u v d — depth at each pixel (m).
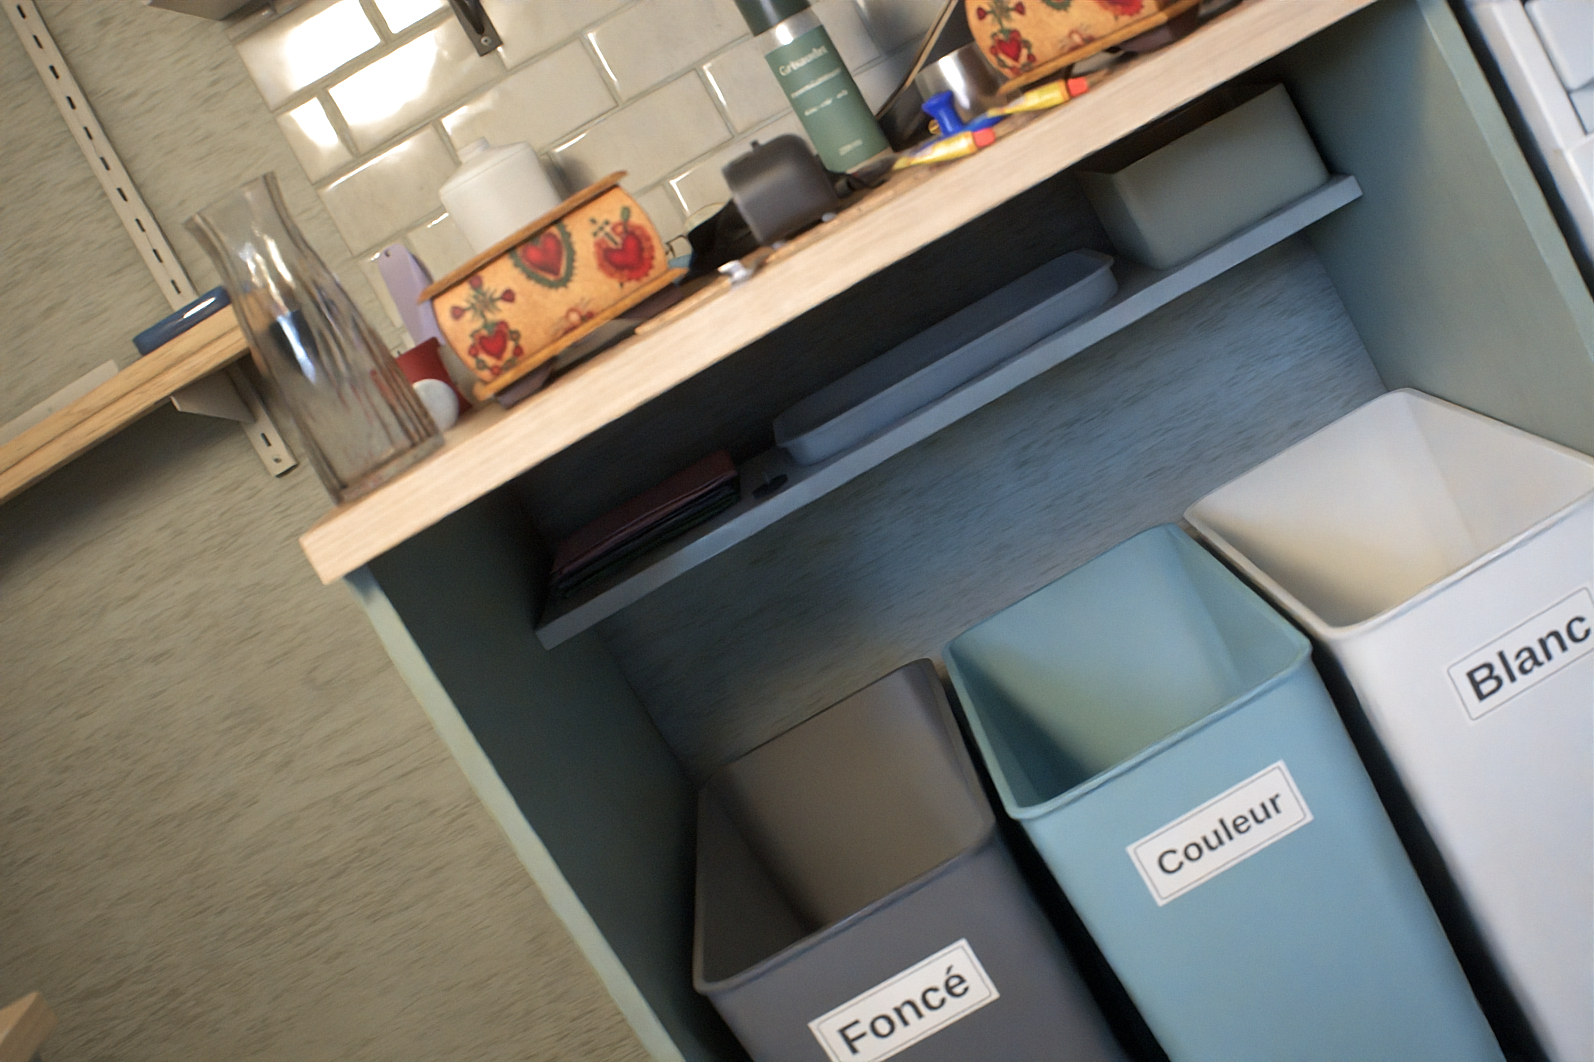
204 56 1.789
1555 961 1.481
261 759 1.903
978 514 1.954
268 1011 1.944
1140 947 1.431
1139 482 1.969
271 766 1.905
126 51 1.778
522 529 1.837
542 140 1.842
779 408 1.913
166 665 1.876
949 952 1.411
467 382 1.457
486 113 1.831
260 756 1.902
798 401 1.914
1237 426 1.972
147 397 1.627
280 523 1.869
